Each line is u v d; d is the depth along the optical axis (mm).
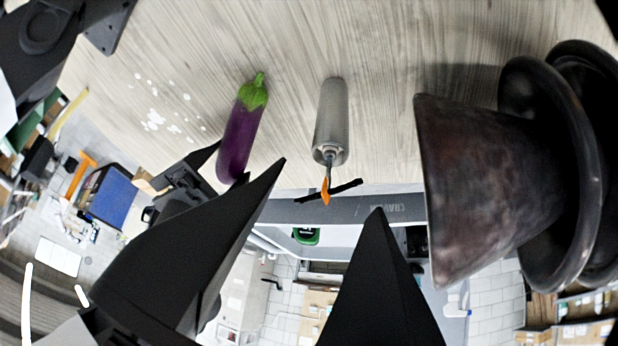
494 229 80
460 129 94
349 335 66
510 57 98
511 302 1379
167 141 306
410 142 231
